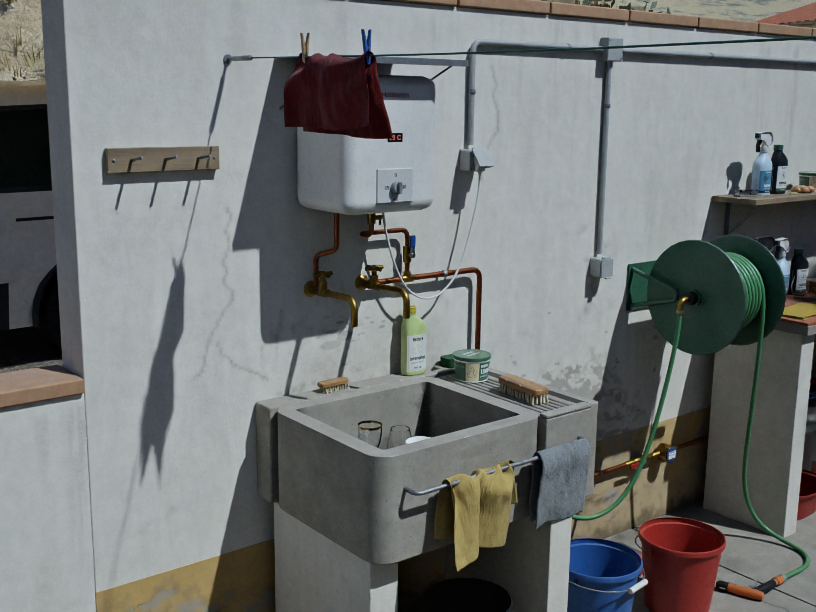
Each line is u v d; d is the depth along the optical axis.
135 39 2.393
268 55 2.624
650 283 3.685
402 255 3.022
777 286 3.549
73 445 2.465
